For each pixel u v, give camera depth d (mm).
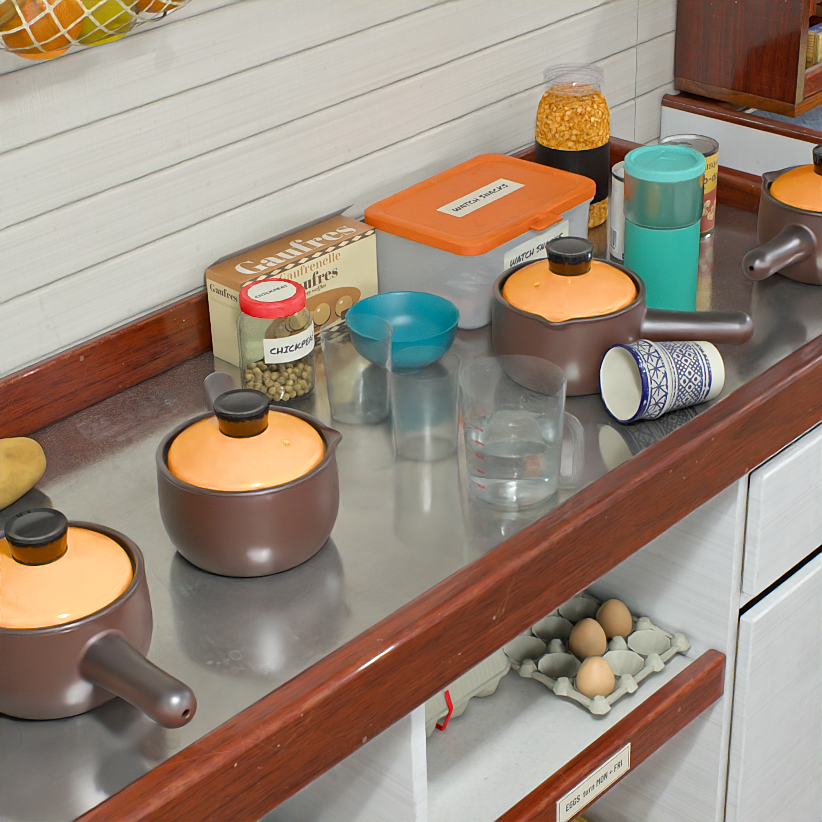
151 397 1877
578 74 2338
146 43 1784
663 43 2461
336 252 1961
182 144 1862
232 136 1911
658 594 1980
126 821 1247
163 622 1519
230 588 1561
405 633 1430
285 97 1952
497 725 1889
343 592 1551
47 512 1409
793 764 2123
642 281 1862
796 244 1999
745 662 1946
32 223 1749
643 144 2382
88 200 1794
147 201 1851
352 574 1575
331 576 1573
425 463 1740
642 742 1851
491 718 1899
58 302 1804
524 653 1984
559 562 1565
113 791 1331
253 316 1808
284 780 1365
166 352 1918
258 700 1360
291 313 1809
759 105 2420
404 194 2049
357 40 2008
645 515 1653
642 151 1969
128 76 1780
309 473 1538
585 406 1831
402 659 1432
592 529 1590
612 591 2029
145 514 1673
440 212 2006
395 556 1598
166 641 1495
